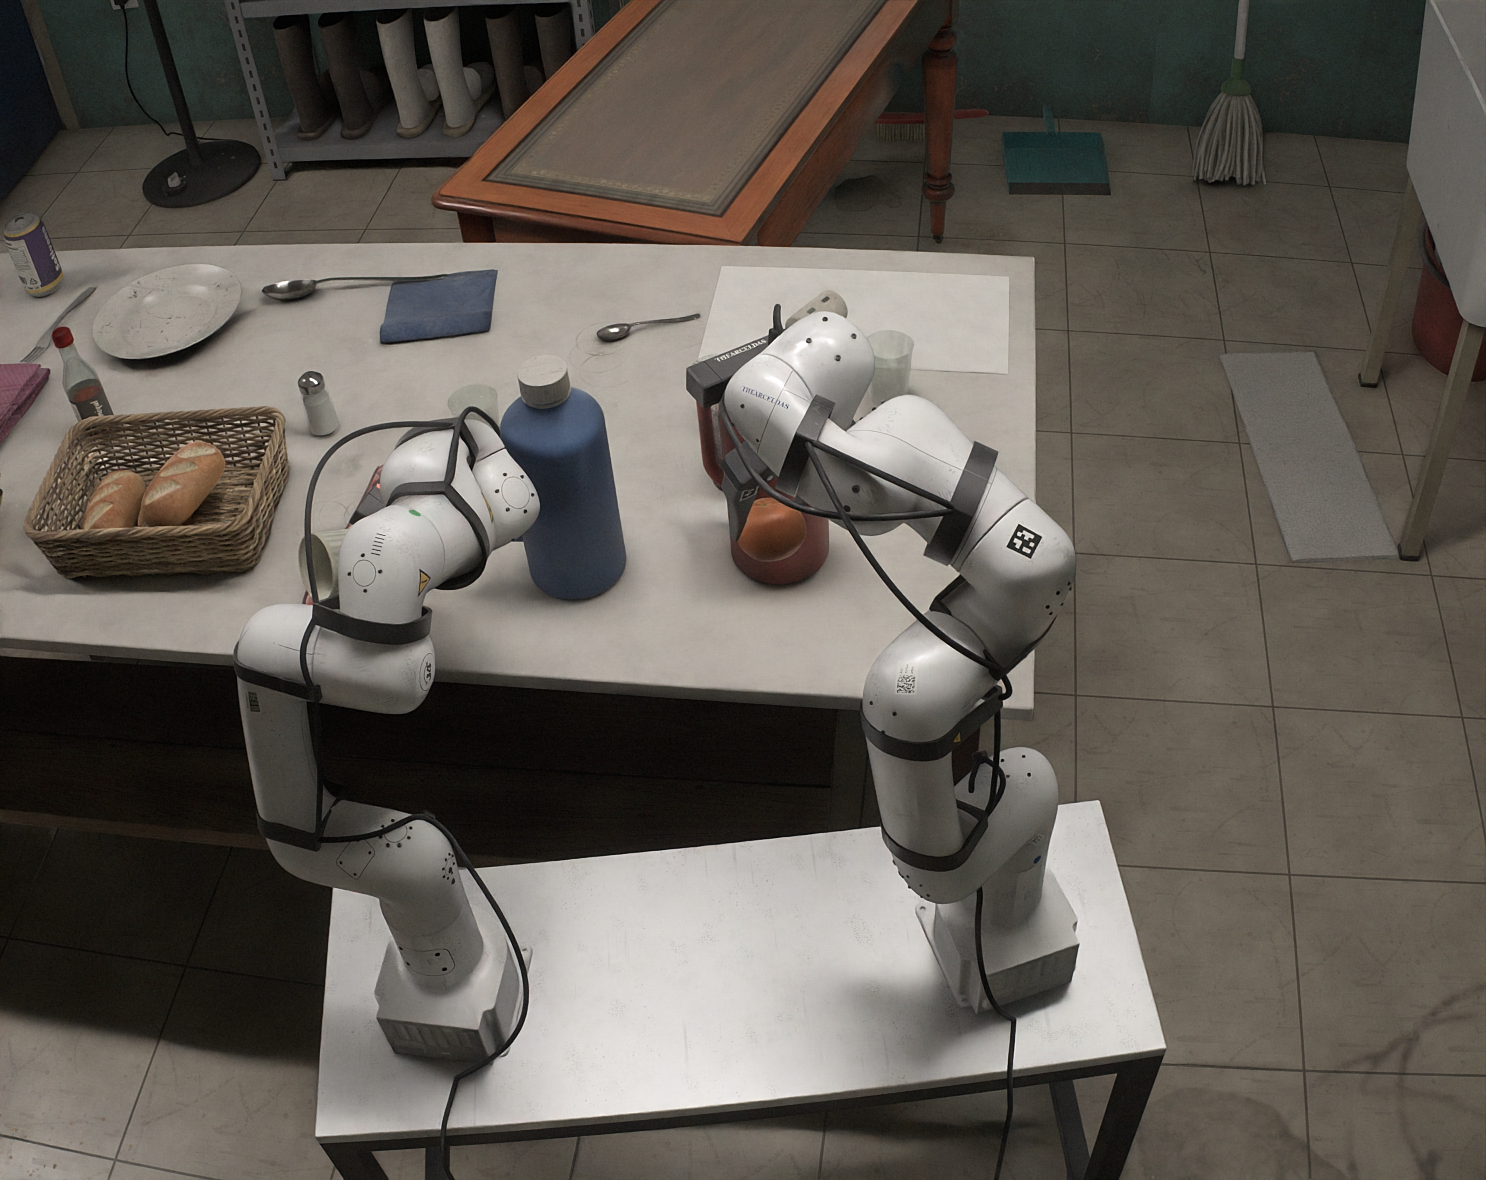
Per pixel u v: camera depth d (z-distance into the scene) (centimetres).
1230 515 277.7
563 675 162.0
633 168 232.2
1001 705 122.8
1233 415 296.6
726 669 161.0
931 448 116.2
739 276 208.6
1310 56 353.1
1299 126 367.7
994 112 380.1
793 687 158.8
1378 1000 209.1
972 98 378.1
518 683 163.5
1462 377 238.0
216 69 399.5
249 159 390.2
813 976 153.6
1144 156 364.2
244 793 193.5
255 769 131.4
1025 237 342.2
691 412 189.6
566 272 212.4
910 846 127.0
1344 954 214.8
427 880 134.1
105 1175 203.4
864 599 166.4
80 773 197.3
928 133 317.7
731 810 187.1
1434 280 293.3
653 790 189.9
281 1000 222.2
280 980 224.6
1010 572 114.2
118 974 226.5
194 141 381.9
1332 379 302.6
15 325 216.4
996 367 191.7
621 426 188.7
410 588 122.4
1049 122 366.6
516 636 166.2
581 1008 152.8
